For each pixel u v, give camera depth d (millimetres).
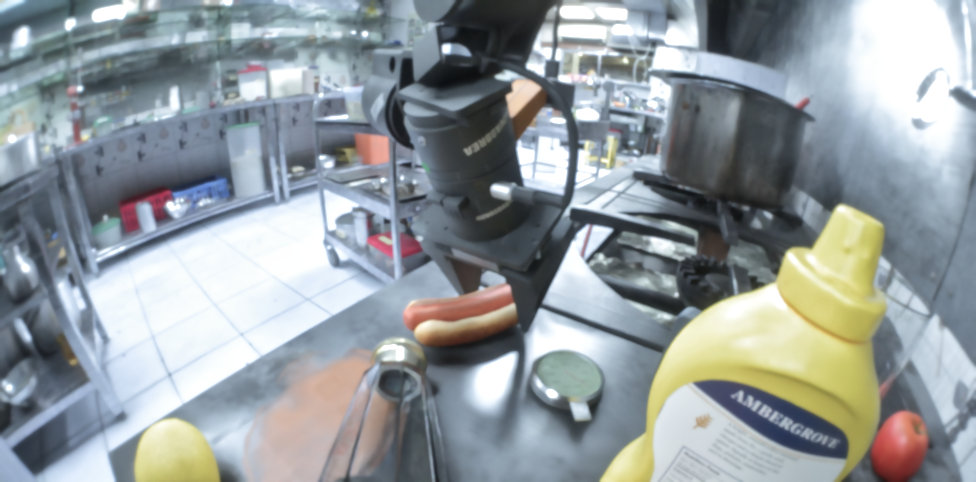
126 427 676
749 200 750
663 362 122
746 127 674
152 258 1654
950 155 203
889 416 197
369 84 232
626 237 1001
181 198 2143
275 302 1367
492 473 198
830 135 775
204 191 2124
